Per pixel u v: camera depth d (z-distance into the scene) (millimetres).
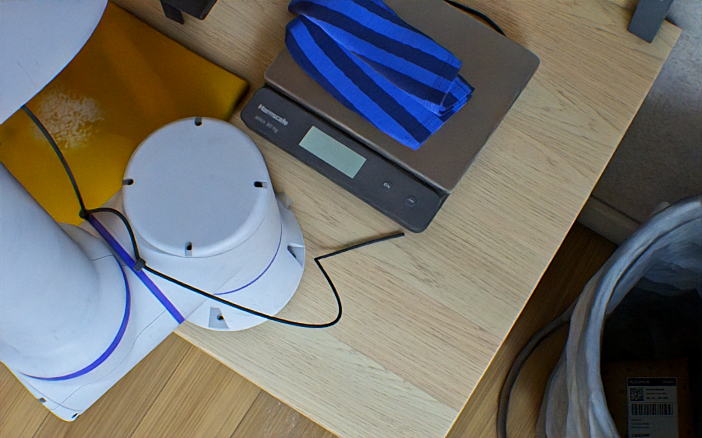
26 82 573
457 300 1366
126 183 1124
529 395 2223
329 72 1411
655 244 1511
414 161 1376
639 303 1993
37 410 2220
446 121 1393
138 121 1424
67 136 1409
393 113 1392
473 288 1370
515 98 1405
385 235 1393
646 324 2165
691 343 2128
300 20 1438
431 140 1385
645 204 2099
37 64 569
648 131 1835
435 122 1387
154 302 1110
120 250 1099
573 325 1527
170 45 1459
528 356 2238
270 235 1198
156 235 1098
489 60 1419
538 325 2268
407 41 1411
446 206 1405
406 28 1419
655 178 1975
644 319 2144
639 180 2023
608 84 1457
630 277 1548
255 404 2223
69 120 1417
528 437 2195
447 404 1325
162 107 1425
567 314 2201
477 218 1399
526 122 1440
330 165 1385
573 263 2309
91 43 1457
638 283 1818
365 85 1404
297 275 1351
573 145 1429
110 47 1458
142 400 2226
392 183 1377
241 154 1125
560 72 1463
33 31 554
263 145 1433
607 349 2208
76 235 1034
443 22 1437
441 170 1372
